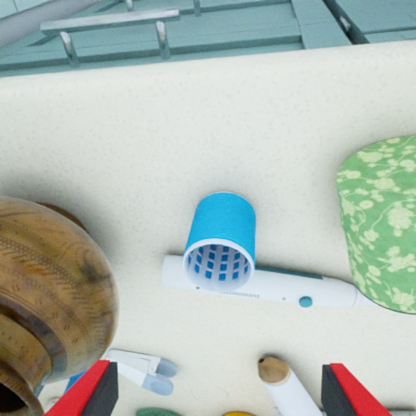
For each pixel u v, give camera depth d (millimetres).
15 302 222
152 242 328
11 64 441
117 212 312
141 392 499
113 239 332
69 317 238
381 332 364
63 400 79
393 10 418
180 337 411
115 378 94
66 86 252
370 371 406
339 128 245
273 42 392
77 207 314
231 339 401
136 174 286
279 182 275
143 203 303
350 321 360
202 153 268
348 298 312
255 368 430
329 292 310
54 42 551
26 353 227
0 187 311
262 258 324
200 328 396
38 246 227
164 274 312
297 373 426
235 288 263
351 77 224
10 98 260
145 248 334
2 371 199
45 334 235
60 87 253
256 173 273
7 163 295
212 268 284
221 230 246
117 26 352
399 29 360
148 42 438
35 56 451
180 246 327
